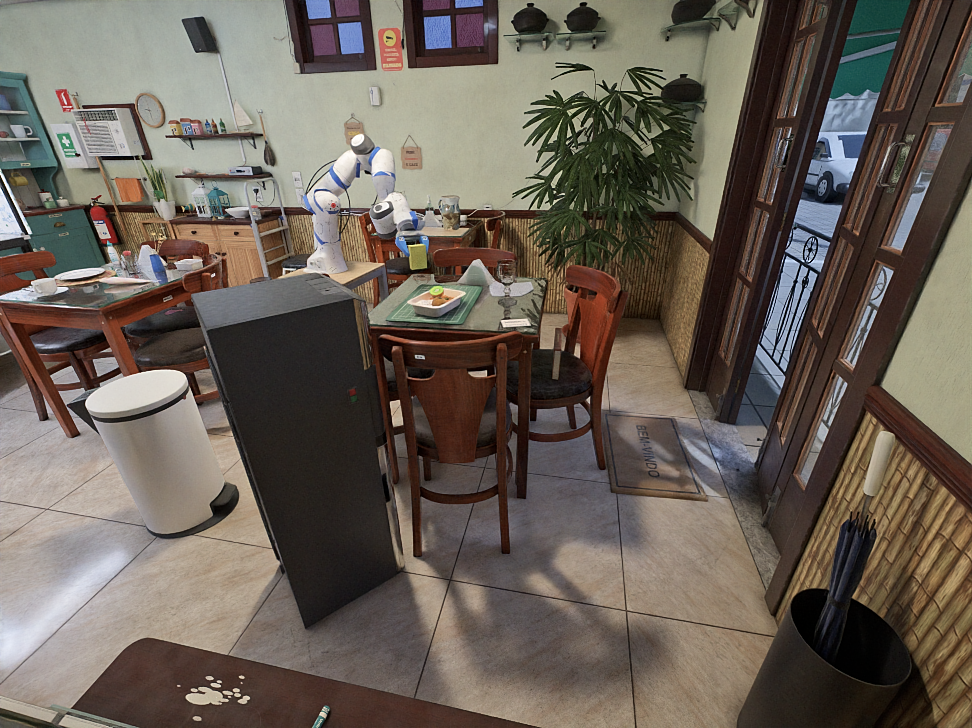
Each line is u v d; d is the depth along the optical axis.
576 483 1.981
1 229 2.876
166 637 1.398
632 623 1.412
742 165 2.103
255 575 1.592
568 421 2.409
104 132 3.773
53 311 1.955
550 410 2.508
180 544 1.720
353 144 2.052
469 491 1.948
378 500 1.402
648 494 1.902
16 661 1.341
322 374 1.135
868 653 0.967
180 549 1.699
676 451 2.144
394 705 0.628
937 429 0.862
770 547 1.653
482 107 3.258
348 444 1.259
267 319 1.007
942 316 0.870
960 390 0.818
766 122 2.001
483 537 1.724
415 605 1.479
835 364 1.369
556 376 1.818
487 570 1.593
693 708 1.201
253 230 3.579
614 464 2.067
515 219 3.567
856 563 0.922
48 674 1.307
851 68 3.280
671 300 3.290
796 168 1.834
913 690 0.866
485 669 1.298
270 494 1.169
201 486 1.756
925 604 0.853
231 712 0.624
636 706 1.207
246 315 1.017
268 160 3.702
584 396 1.835
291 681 0.659
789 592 1.345
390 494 1.426
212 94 3.611
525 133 3.278
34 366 2.155
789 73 1.864
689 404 2.537
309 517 1.268
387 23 3.142
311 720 0.614
